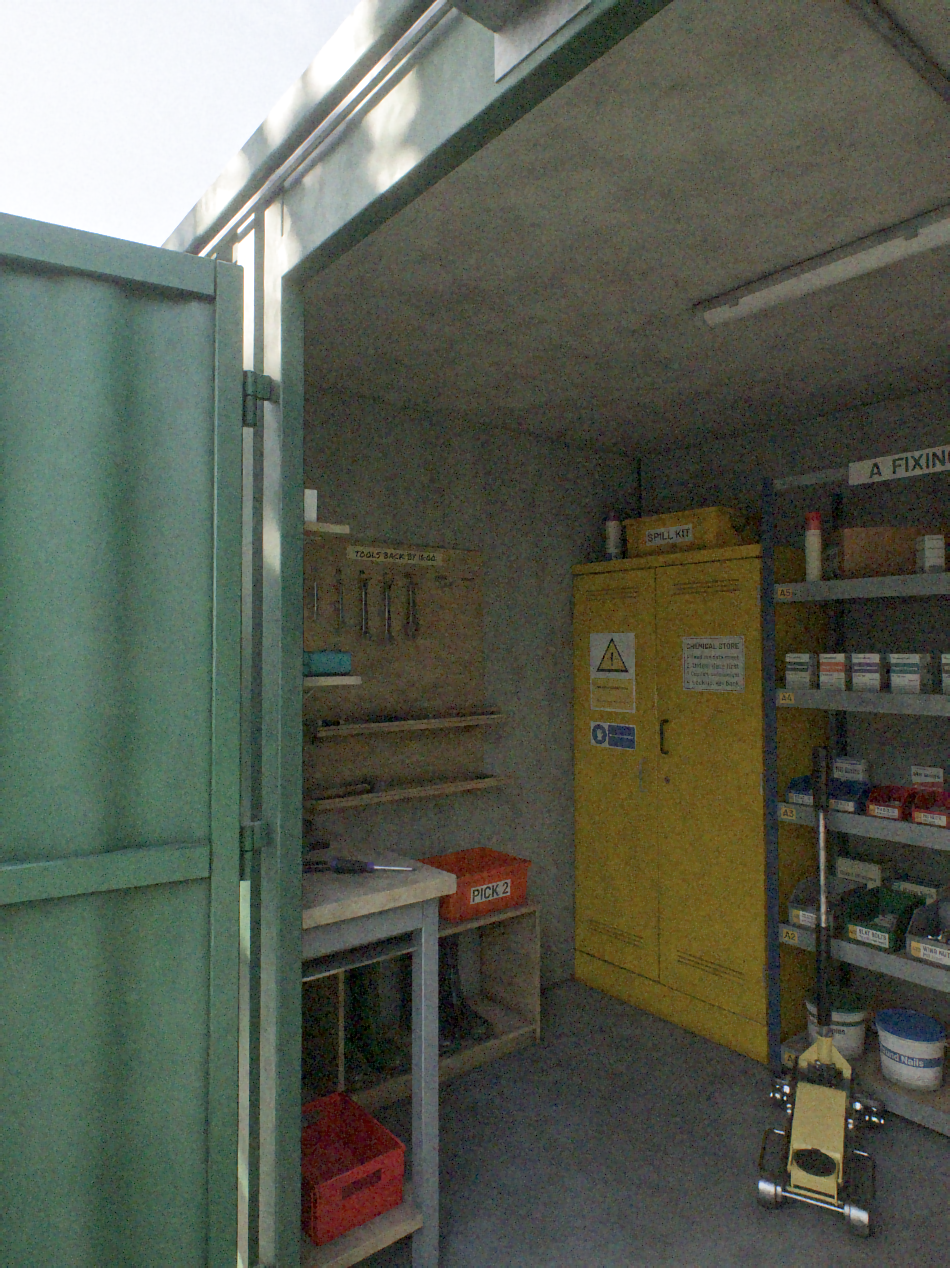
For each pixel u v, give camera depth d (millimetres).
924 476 2800
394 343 2350
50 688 1307
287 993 1444
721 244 1778
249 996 1540
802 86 1278
